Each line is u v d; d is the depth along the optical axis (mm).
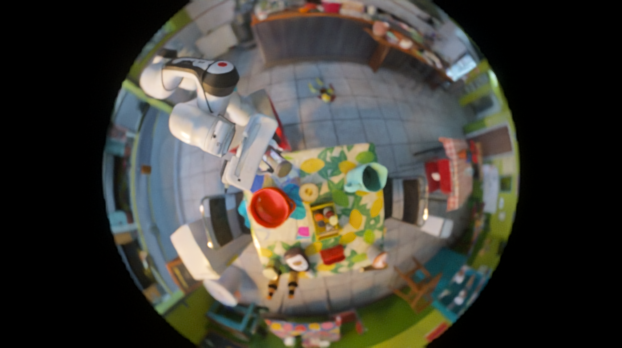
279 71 1490
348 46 1181
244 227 878
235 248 823
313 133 1414
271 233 599
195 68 104
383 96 1486
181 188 1321
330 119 1431
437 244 1307
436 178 911
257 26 650
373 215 615
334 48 1245
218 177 1354
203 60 114
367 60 1447
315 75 1489
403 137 1439
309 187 499
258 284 1237
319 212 529
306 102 1446
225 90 173
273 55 1264
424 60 767
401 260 1295
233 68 157
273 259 577
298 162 630
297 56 1380
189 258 455
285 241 598
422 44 607
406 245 1317
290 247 595
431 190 929
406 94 1515
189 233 477
